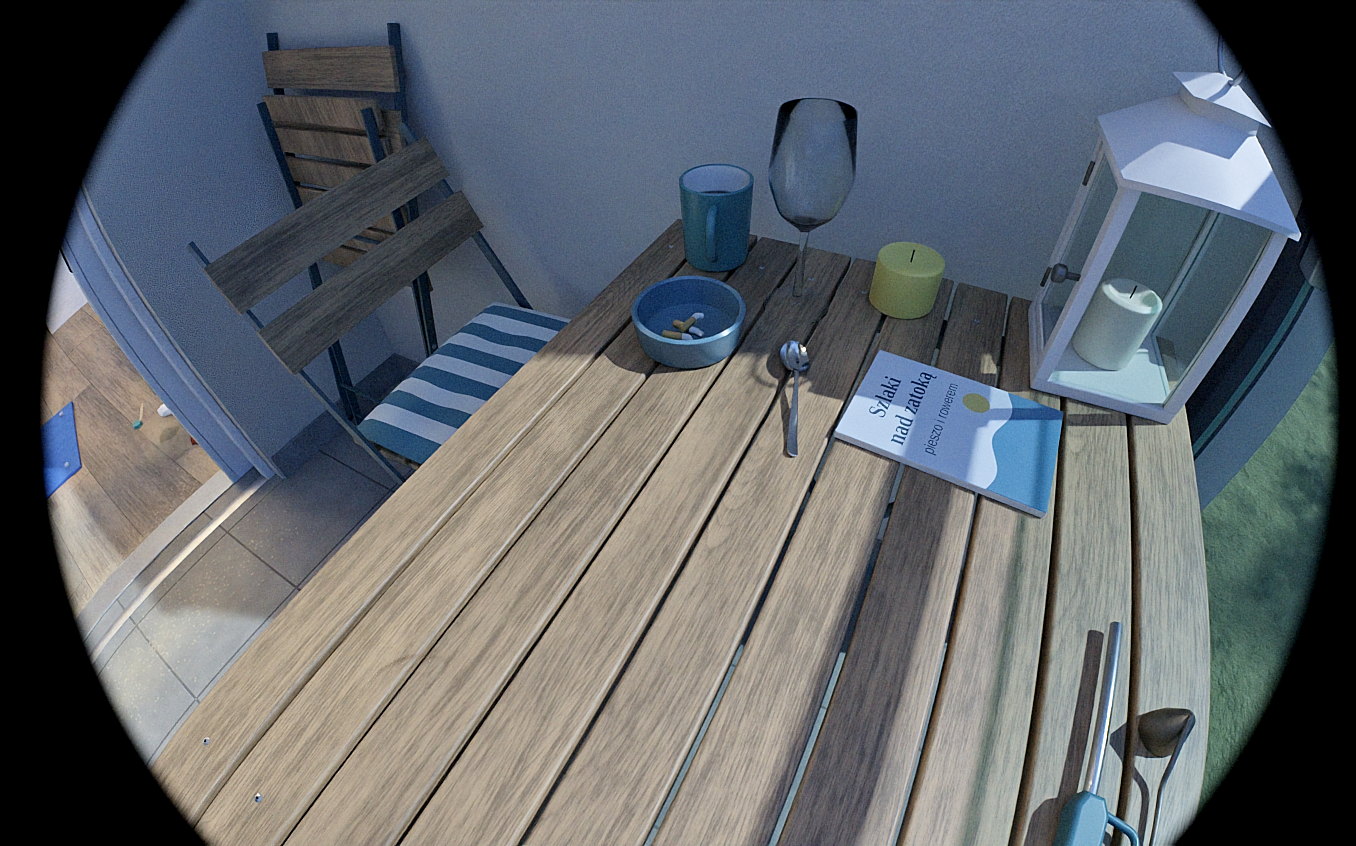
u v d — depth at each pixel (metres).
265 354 1.235
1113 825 0.255
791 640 0.353
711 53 0.648
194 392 1.153
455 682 0.339
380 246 0.795
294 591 1.152
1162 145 0.343
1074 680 0.323
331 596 0.380
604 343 0.568
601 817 0.287
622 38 0.683
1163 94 0.463
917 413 0.475
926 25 0.529
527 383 0.529
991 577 0.376
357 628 0.364
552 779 0.302
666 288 0.579
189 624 1.089
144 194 0.894
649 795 0.294
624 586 0.383
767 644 0.352
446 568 0.396
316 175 1.020
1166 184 0.343
